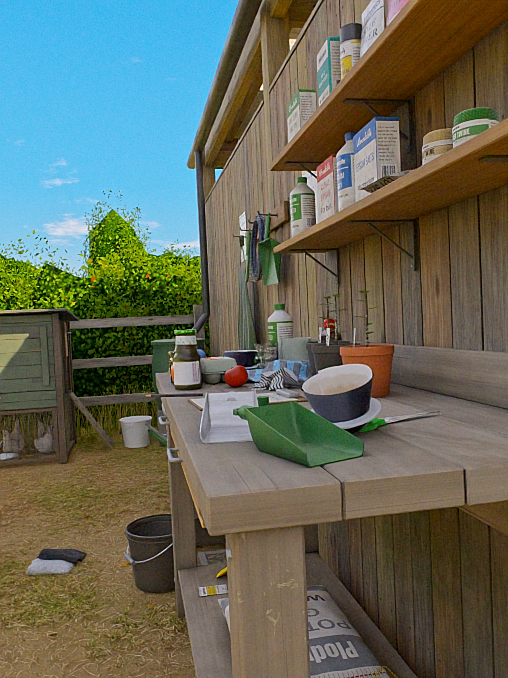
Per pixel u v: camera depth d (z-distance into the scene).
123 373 6.354
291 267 2.709
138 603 2.271
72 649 1.969
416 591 1.626
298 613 0.666
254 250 3.146
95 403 5.643
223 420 1.019
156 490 3.759
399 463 0.716
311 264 2.414
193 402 1.314
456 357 1.215
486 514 1.032
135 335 6.400
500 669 1.252
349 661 1.392
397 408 1.127
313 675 1.354
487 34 1.156
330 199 1.716
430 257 1.450
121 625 2.093
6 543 2.978
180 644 1.956
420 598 1.604
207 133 4.818
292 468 0.717
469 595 1.355
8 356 4.566
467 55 1.248
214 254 5.182
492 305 1.210
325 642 1.448
